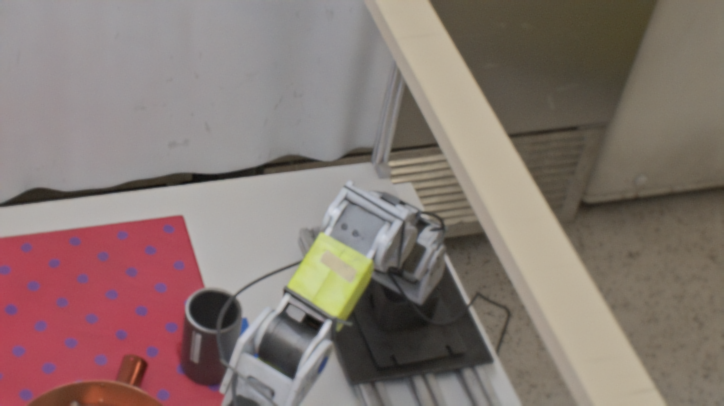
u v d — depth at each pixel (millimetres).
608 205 3161
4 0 1743
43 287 1865
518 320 2880
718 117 3006
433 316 1812
